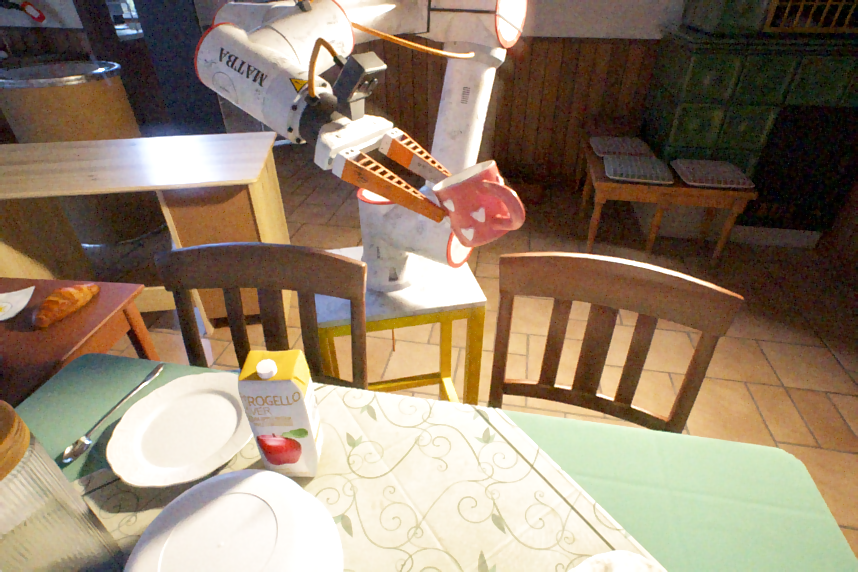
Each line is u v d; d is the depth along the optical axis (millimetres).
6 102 2245
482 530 577
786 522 585
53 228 2057
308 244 2700
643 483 630
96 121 2387
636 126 2821
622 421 1642
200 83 3456
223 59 509
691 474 640
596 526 580
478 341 1101
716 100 2295
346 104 492
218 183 1610
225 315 2002
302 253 845
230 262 867
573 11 2787
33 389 850
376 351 1947
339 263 832
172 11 3204
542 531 576
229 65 508
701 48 2173
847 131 2256
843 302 2217
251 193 1709
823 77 2167
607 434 696
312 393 596
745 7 2151
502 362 934
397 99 3272
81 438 682
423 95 3224
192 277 875
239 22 605
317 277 855
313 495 617
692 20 2512
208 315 1988
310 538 493
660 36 2777
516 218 414
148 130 3959
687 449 674
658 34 2773
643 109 3014
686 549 558
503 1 777
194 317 934
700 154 2457
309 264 849
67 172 1689
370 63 468
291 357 559
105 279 2408
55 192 1545
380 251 1022
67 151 1886
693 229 2699
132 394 754
